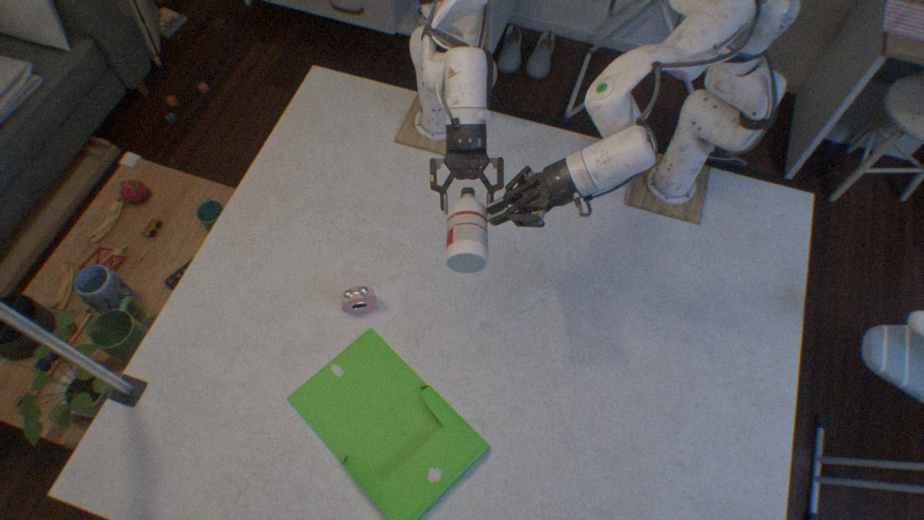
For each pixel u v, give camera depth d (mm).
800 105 2727
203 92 2844
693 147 1426
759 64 1251
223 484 1285
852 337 2294
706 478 1292
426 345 1429
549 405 1364
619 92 988
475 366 1406
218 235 1567
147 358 1413
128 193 1944
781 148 2708
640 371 1401
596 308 1474
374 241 1559
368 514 1258
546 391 1379
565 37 3027
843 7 2456
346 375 1394
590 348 1426
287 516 1256
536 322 1457
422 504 1239
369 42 3009
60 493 1276
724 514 1259
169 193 2035
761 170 2652
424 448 1290
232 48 2988
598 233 1571
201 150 2698
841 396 2190
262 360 1412
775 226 1582
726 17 1013
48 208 2516
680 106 2821
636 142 981
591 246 1554
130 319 1696
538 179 1089
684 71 1022
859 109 2549
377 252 1544
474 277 1512
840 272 2422
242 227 1578
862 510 2012
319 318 1460
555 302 1481
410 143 1687
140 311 1751
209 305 1476
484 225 1122
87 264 1910
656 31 2838
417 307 1474
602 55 2971
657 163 1656
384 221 1587
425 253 1543
